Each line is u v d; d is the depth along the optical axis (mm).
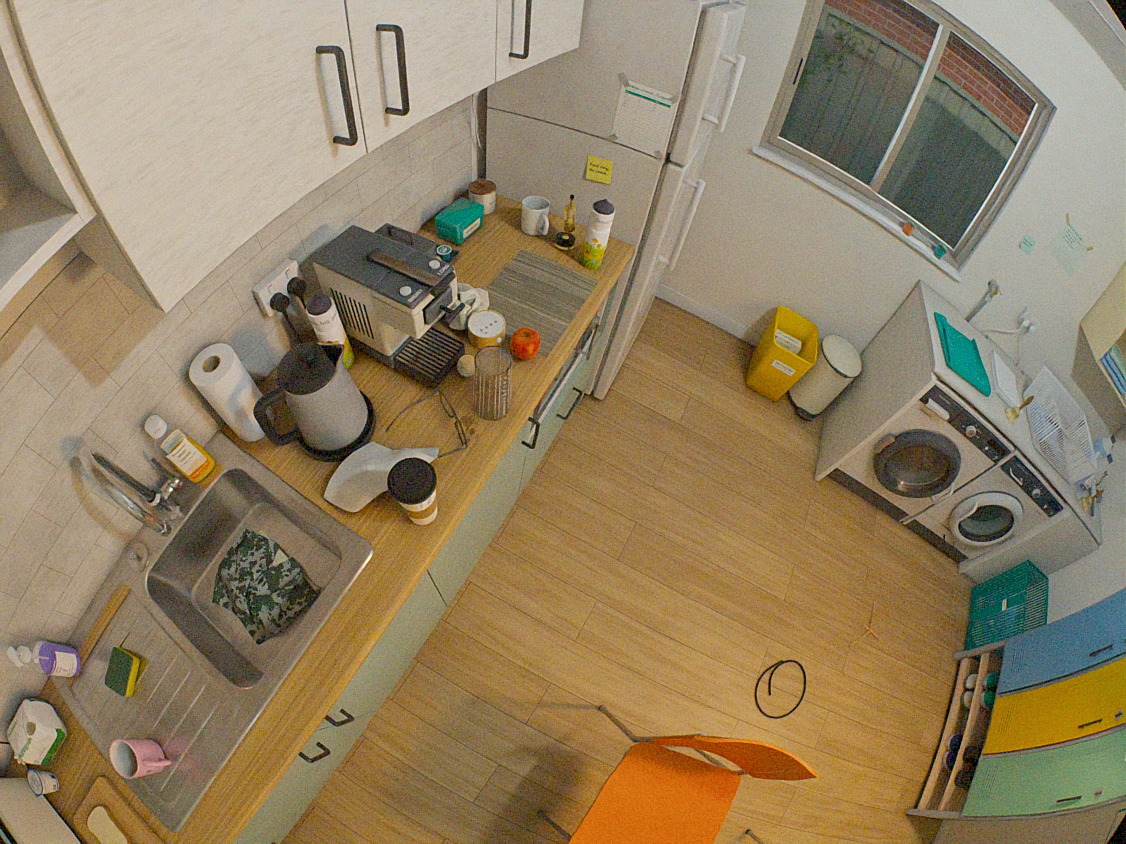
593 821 900
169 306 417
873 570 1648
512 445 1124
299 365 797
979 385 1076
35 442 535
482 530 1343
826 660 1466
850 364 1740
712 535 1776
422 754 1361
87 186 266
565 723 1424
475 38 594
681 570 1706
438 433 985
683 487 1886
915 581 1593
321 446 912
